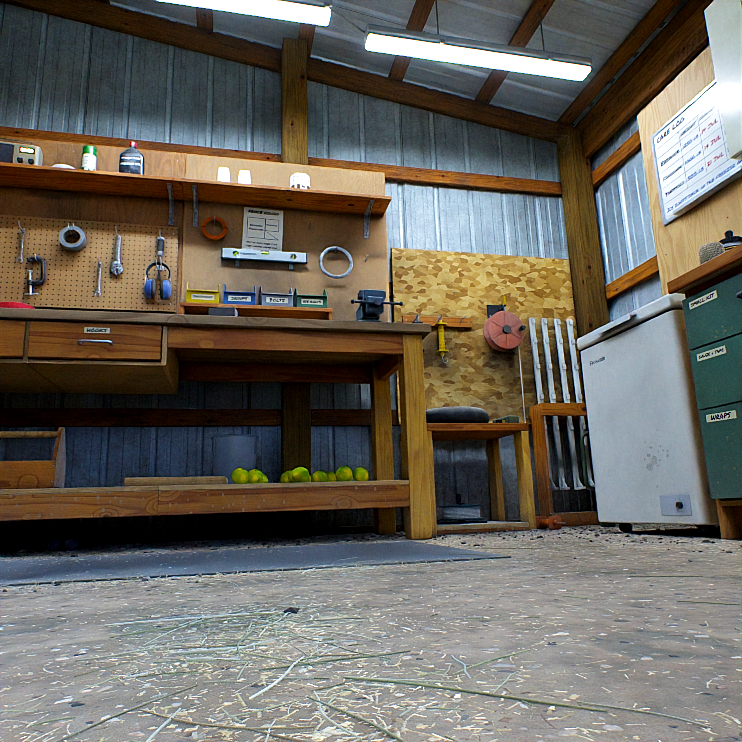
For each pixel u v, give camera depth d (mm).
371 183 3518
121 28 3538
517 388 3597
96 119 3430
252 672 519
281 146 3582
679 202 2930
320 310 3024
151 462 3122
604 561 1364
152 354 2379
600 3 3263
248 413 3225
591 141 3858
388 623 715
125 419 3078
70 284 2989
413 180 3770
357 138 3785
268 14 2833
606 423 2524
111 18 3536
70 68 3460
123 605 933
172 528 3055
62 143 3155
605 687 443
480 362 3578
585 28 3409
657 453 2221
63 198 3094
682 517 2093
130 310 3032
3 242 2959
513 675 482
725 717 375
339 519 3253
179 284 3135
